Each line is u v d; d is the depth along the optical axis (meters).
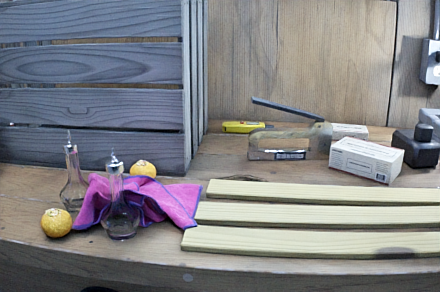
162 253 0.528
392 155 0.736
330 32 1.016
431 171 0.781
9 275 0.614
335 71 1.049
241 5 1.020
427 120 0.932
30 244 0.528
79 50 0.702
